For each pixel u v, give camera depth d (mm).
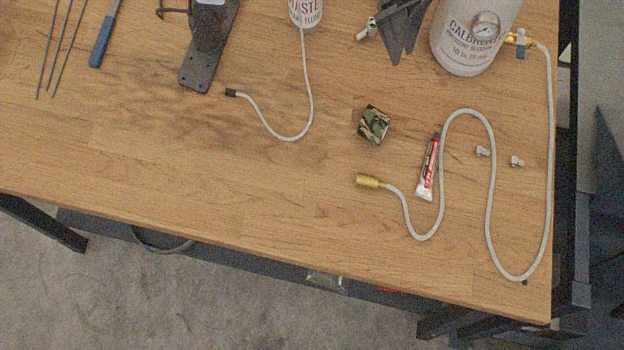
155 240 1667
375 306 1787
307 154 975
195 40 996
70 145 981
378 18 860
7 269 1824
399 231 935
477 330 1523
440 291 905
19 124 993
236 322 1773
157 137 985
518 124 991
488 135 985
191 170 967
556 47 1037
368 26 1022
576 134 1044
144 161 972
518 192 954
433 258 921
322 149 978
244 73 1022
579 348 1506
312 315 1779
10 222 1870
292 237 932
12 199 1394
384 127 933
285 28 1050
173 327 1769
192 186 959
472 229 935
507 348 1748
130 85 1015
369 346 1750
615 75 1075
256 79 1018
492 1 821
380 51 1035
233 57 1032
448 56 981
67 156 975
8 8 1064
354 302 1791
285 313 1781
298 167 968
